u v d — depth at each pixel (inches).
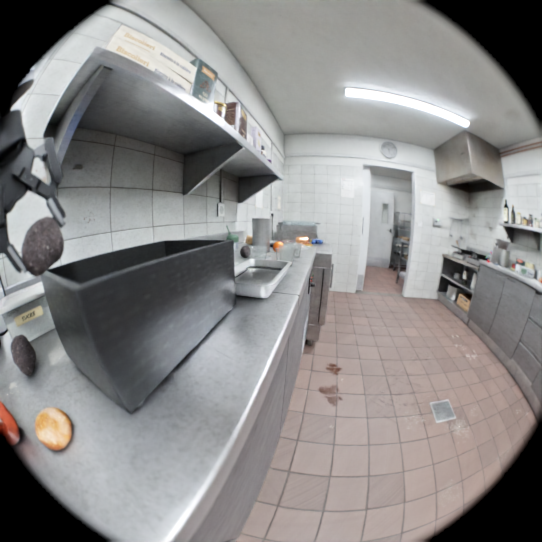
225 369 8.66
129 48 4.35
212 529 3.32
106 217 18.29
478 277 54.54
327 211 108.79
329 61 34.52
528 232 23.87
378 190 172.56
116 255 10.72
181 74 11.10
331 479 19.95
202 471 3.52
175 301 8.25
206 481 3.18
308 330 62.98
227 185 48.24
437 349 51.92
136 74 6.32
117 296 5.06
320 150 99.94
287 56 34.74
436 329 65.06
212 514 3.91
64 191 11.47
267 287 17.06
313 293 59.37
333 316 86.70
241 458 8.12
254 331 12.24
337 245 112.06
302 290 21.70
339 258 113.57
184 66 10.83
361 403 38.32
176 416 5.56
